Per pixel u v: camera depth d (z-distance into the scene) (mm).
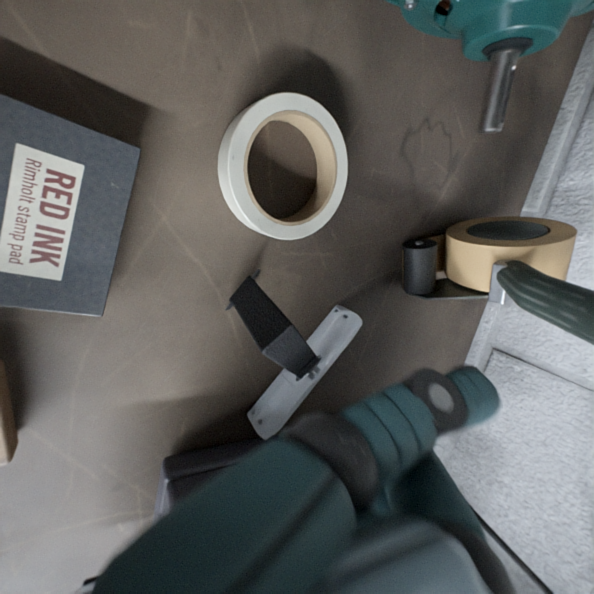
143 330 233
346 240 304
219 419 292
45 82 168
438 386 67
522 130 390
